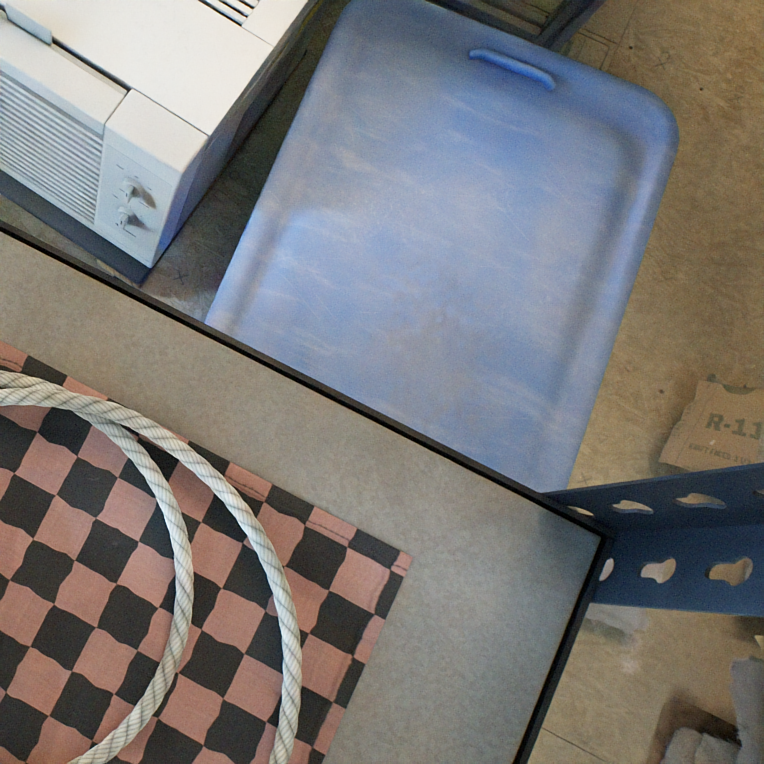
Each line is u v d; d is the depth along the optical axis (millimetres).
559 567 375
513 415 1003
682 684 1309
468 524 379
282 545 376
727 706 1302
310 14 1128
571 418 1008
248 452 385
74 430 386
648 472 1379
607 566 1301
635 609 1287
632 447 1388
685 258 1458
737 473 276
